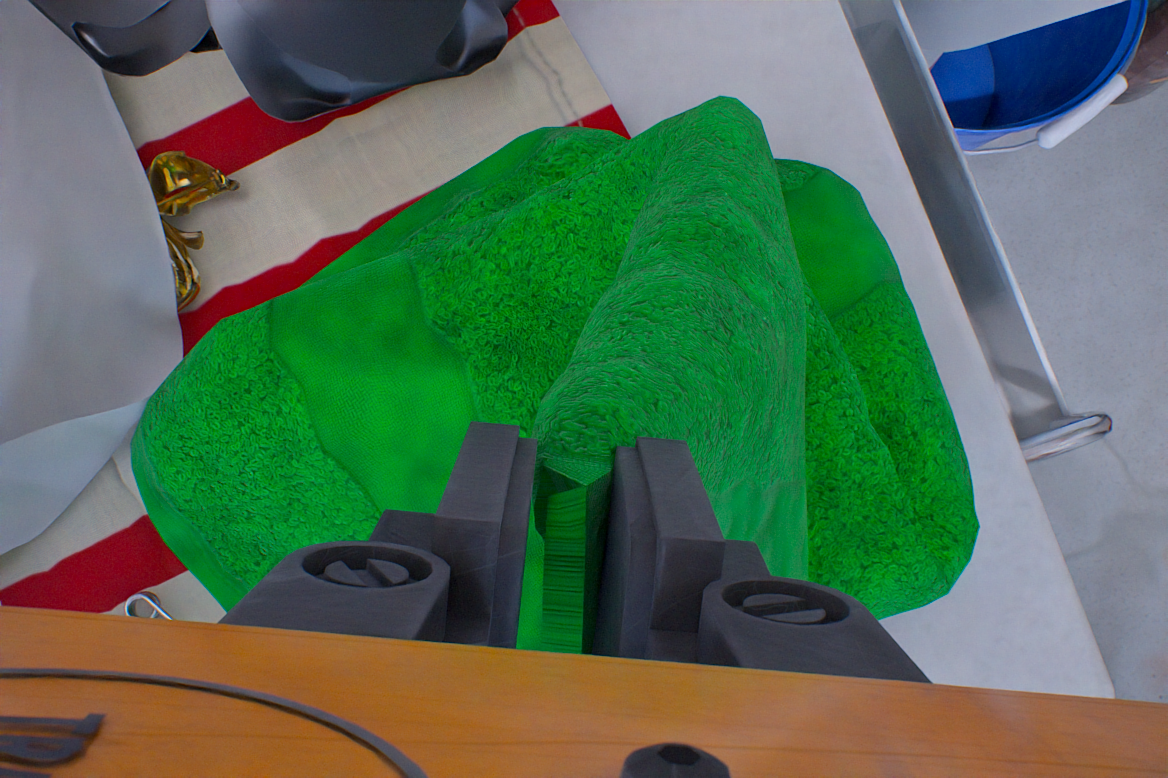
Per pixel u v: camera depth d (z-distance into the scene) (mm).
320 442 257
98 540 285
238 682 54
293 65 268
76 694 50
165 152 287
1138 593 1210
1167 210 1248
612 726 52
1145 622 1207
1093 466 1221
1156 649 1205
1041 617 290
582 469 132
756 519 193
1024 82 1181
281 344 257
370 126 296
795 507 211
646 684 59
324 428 255
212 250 292
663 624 101
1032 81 1162
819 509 258
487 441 127
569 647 128
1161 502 1219
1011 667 288
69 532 285
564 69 298
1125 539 1215
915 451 266
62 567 284
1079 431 492
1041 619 290
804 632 89
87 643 58
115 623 62
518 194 282
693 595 101
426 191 295
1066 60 1100
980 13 627
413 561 98
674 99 299
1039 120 991
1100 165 1251
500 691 56
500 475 114
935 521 267
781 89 300
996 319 589
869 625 91
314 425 255
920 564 258
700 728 53
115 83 295
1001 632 289
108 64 270
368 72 269
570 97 298
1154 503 1219
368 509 261
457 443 253
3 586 283
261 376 257
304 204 293
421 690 55
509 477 115
